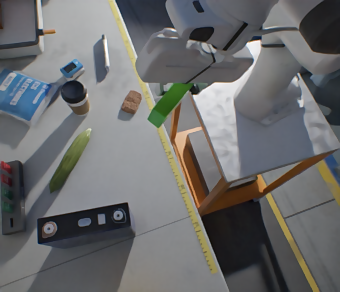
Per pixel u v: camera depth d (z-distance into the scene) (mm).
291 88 864
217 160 882
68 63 866
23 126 817
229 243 1577
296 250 1579
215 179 1379
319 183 1736
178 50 415
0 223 715
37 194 746
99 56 921
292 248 1582
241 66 507
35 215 726
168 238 719
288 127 924
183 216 741
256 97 850
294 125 927
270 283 1511
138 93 867
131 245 709
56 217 566
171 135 1533
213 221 1618
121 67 909
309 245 1597
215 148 885
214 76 506
